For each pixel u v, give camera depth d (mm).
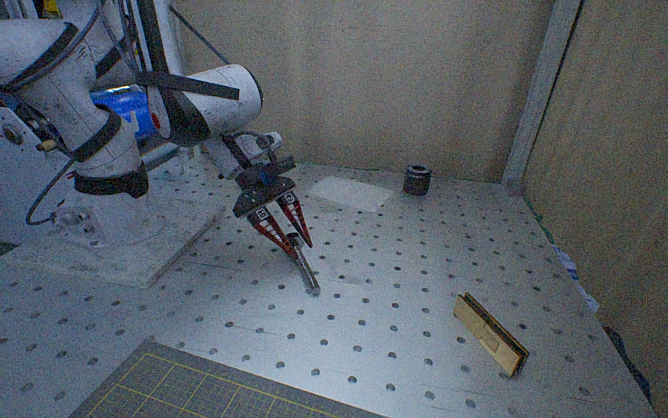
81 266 623
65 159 1630
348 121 1059
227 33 994
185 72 1054
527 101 904
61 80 522
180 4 993
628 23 603
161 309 561
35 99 522
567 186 749
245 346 503
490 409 431
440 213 869
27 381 446
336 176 1059
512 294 616
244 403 426
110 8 550
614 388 461
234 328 531
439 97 965
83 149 586
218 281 624
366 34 928
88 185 626
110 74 580
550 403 440
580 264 665
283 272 651
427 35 905
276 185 667
